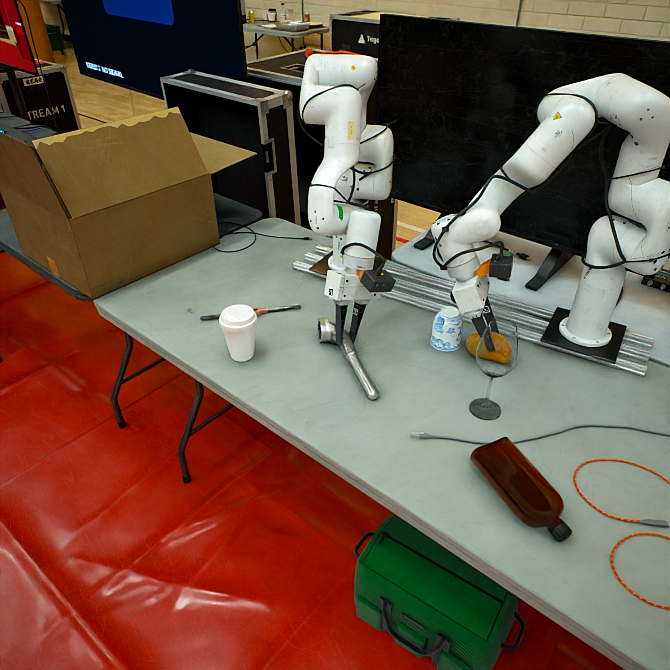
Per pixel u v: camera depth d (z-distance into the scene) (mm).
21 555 1761
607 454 1139
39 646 1539
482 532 990
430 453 1139
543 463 1119
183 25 2254
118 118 5815
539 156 1120
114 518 1872
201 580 1694
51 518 1871
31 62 2976
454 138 1721
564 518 1014
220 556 1759
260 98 1872
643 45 1303
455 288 1268
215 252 1845
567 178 1553
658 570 933
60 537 1813
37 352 2603
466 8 5231
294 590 1669
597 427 1200
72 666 1498
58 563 1739
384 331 1485
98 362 2544
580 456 1134
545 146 1109
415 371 1351
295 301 1604
